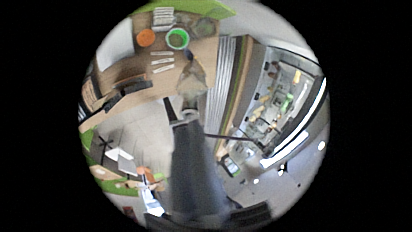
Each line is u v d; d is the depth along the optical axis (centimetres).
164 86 33.3
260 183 225.4
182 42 24.7
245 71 56.1
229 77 65.6
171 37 21.1
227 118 93.3
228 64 56.3
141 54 19.3
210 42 30.0
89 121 13.2
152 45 19.5
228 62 55.2
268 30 18.9
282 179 124.1
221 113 94.2
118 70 16.8
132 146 130.4
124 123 97.9
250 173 386.7
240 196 242.7
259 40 38.5
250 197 177.9
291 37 11.8
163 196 267.8
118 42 9.2
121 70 17.7
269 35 23.7
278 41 24.7
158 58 24.3
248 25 22.6
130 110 95.7
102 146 76.3
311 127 97.2
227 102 87.4
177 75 33.6
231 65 58.2
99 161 54.0
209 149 7.3
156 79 29.3
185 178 5.7
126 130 106.0
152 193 403.3
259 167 322.5
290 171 117.5
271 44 35.4
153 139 156.0
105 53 7.8
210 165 5.7
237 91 67.8
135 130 118.4
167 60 26.5
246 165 416.7
